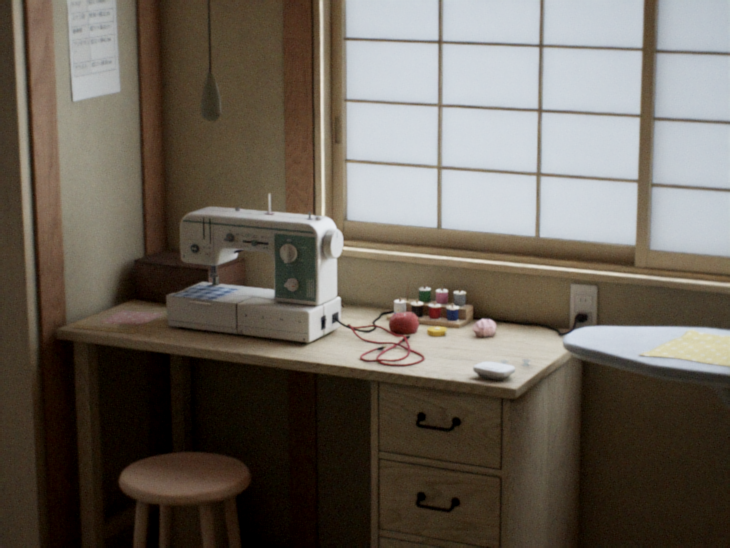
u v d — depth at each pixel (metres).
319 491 4.543
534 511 3.866
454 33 4.183
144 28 4.396
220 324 4.058
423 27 4.217
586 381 4.134
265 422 4.575
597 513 4.193
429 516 3.794
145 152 4.455
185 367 4.572
